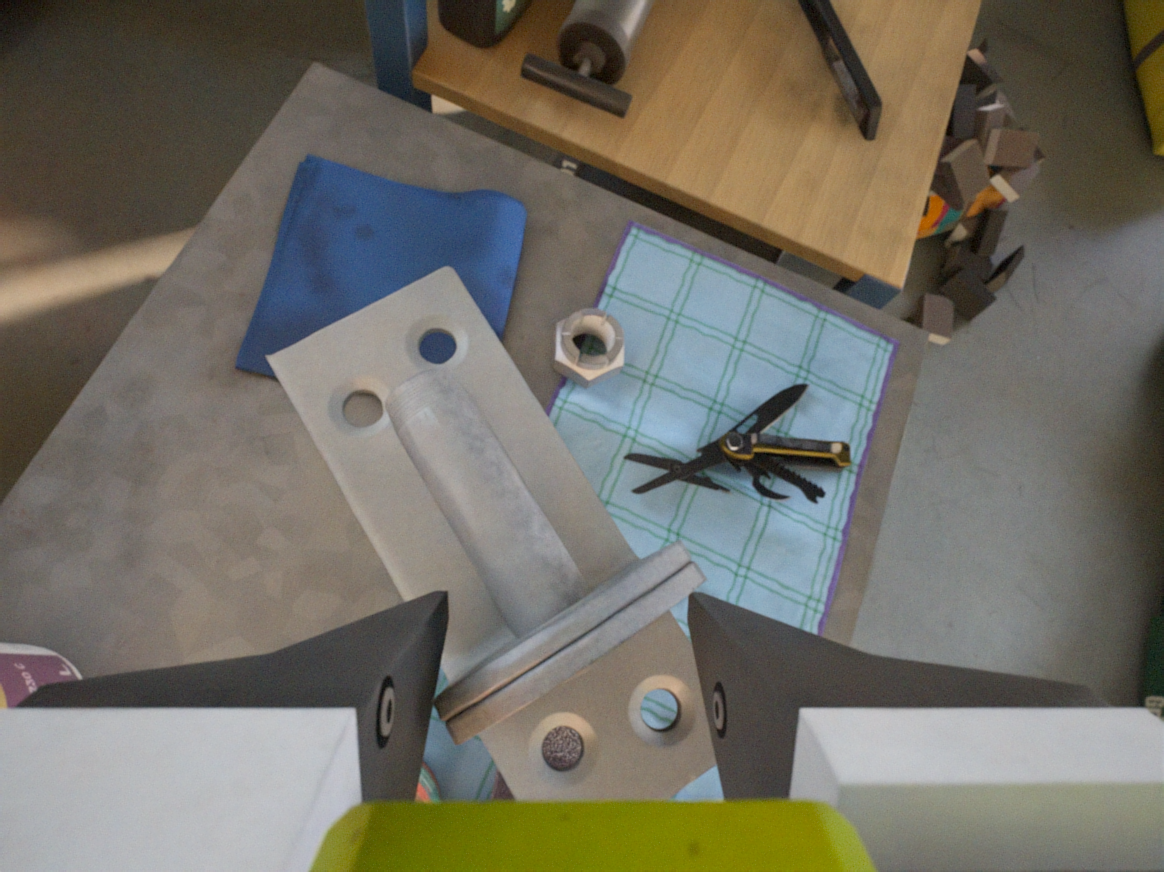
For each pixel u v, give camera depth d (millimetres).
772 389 507
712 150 613
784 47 660
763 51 655
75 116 1473
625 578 112
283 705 78
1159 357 1714
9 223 1386
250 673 85
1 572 401
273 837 58
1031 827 67
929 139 654
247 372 455
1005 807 66
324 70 530
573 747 393
